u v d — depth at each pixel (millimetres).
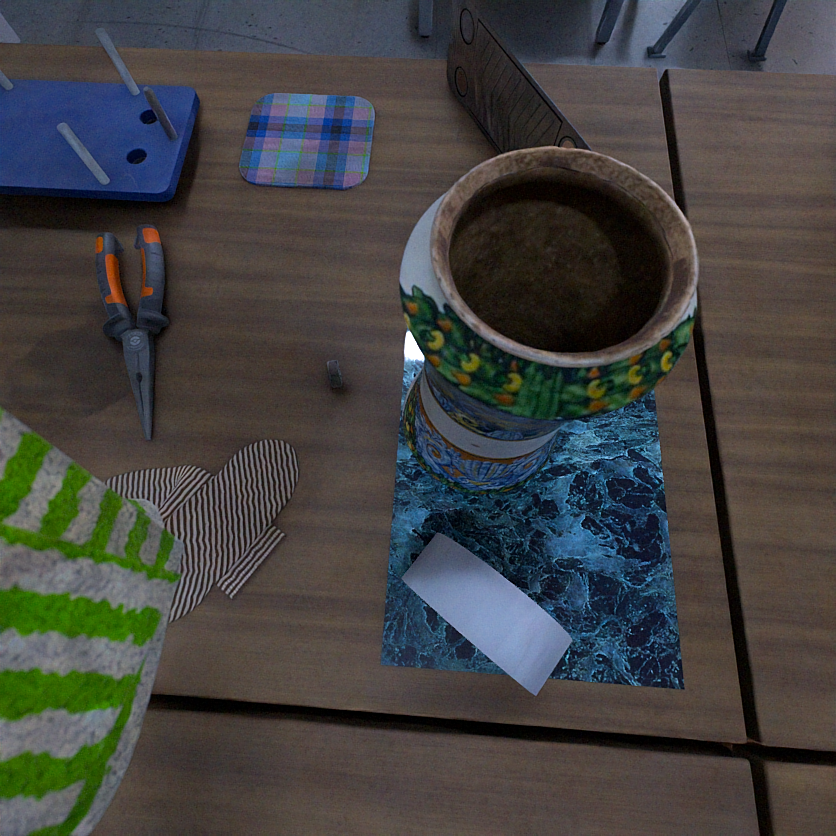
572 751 355
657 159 533
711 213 509
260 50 1807
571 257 265
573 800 346
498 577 283
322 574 397
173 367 459
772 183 520
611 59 1770
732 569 400
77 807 126
